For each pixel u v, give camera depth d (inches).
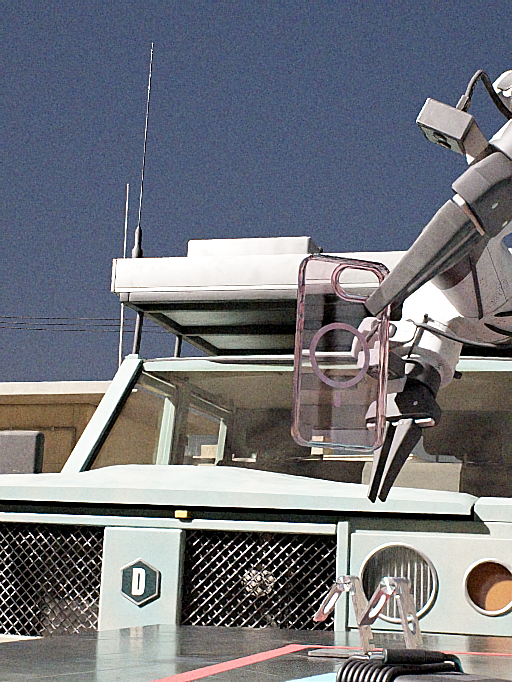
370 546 97.44
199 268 182.69
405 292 37.19
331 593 49.67
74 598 103.89
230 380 201.35
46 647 50.25
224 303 187.67
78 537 108.32
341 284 176.19
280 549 103.17
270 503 99.66
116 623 101.66
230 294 180.52
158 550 101.92
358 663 28.27
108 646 51.88
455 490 153.04
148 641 55.97
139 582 101.62
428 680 26.89
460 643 60.73
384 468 54.45
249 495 100.27
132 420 490.57
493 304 55.55
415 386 55.86
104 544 103.37
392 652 27.78
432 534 96.50
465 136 36.45
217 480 104.30
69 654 46.78
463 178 34.97
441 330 56.57
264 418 209.89
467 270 54.32
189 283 182.65
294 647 54.33
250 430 209.35
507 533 94.96
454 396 208.29
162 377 196.02
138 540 102.57
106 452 462.55
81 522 104.36
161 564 101.61
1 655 45.36
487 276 54.75
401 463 54.11
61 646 51.09
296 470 202.78
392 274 36.61
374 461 54.32
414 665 28.13
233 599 103.42
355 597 49.39
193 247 199.30
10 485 106.52
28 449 168.04
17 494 105.92
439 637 65.81
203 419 513.73
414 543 96.55
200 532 105.82
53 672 38.98
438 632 94.76
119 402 176.91
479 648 57.09
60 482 106.73
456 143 36.74
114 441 470.85
